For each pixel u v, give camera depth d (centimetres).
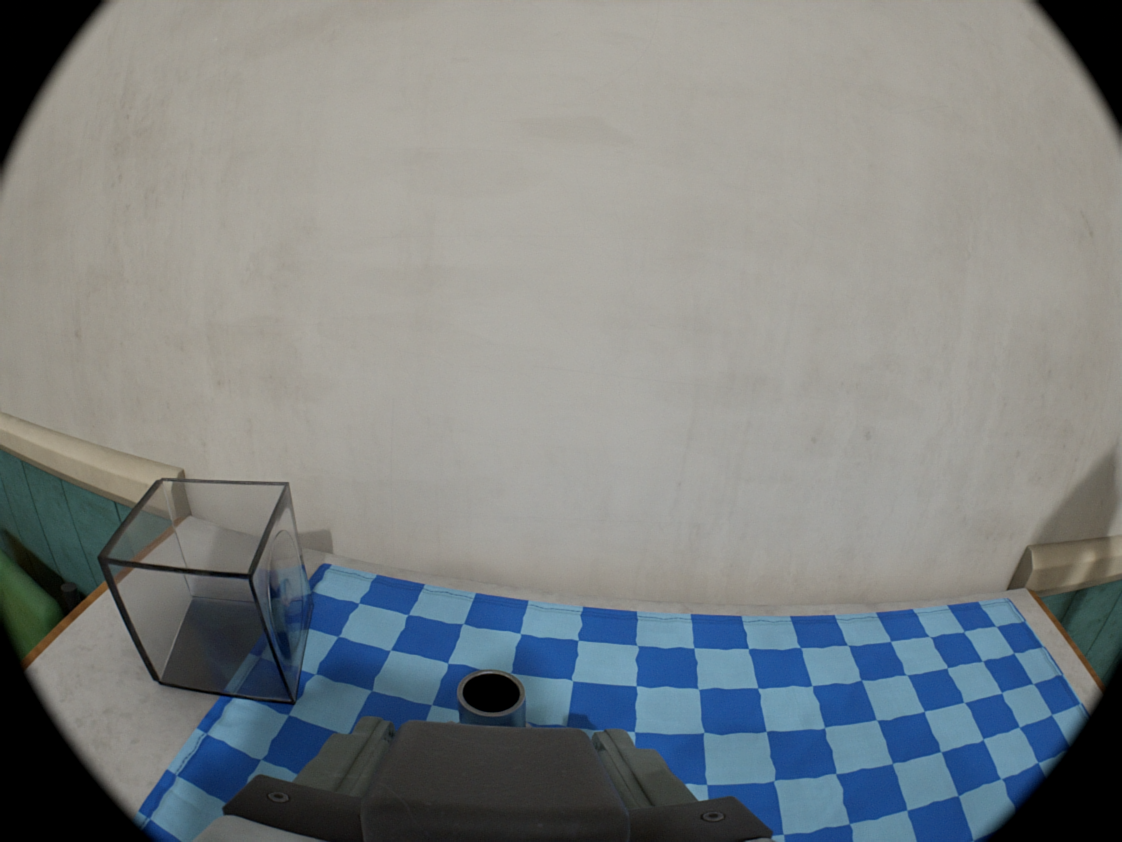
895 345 26.4
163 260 28.9
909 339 26.2
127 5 22.6
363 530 33.1
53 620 26.4
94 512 36.3
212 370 30.9
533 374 28.9
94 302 30.4
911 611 27.8
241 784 14.5
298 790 7.3
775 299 26.5
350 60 24.4
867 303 26.0
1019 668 20.7
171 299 29.7
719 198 25.3
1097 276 22.9
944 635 25.1
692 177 25.1
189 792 13.0
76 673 15.9
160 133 26.1
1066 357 25.0
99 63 24.3
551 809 5.0
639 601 30.1
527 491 31.0
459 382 29.4
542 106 24.7
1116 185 20.4
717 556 31.2
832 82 22.6
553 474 30.5
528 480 30.8
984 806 12.8
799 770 17.8
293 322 29.3
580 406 29.2
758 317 26.9
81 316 31.0
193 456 33.2
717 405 28.5
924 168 23.3
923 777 15.8
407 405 30.1
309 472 32.2
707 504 30.2
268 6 23.3
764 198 25.0
